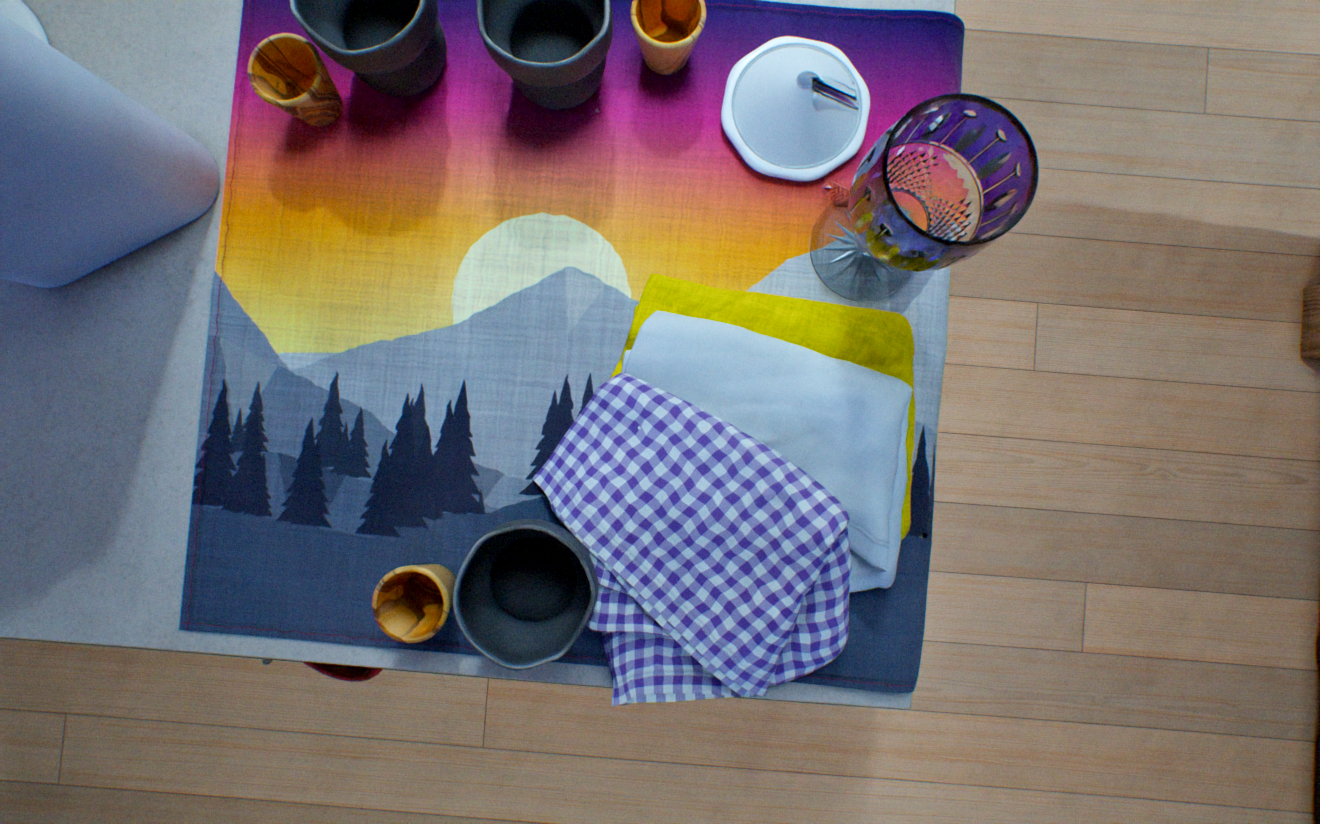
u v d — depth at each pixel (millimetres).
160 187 528
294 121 588
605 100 588
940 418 1495
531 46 581
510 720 1474
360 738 1473
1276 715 1473
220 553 576
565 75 503
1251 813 1466
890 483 523
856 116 575
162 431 581
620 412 547
